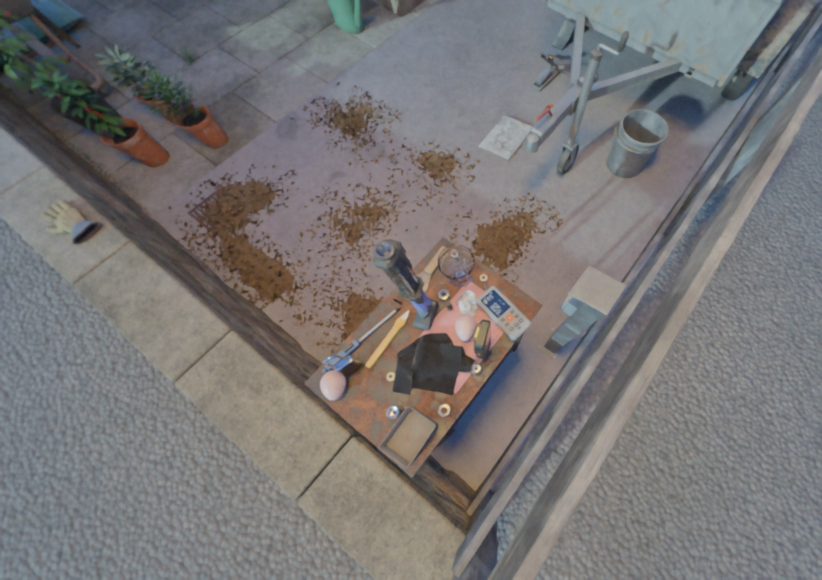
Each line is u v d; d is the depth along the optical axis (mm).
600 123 1969
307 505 851
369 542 827
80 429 1356
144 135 1662
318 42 2143
